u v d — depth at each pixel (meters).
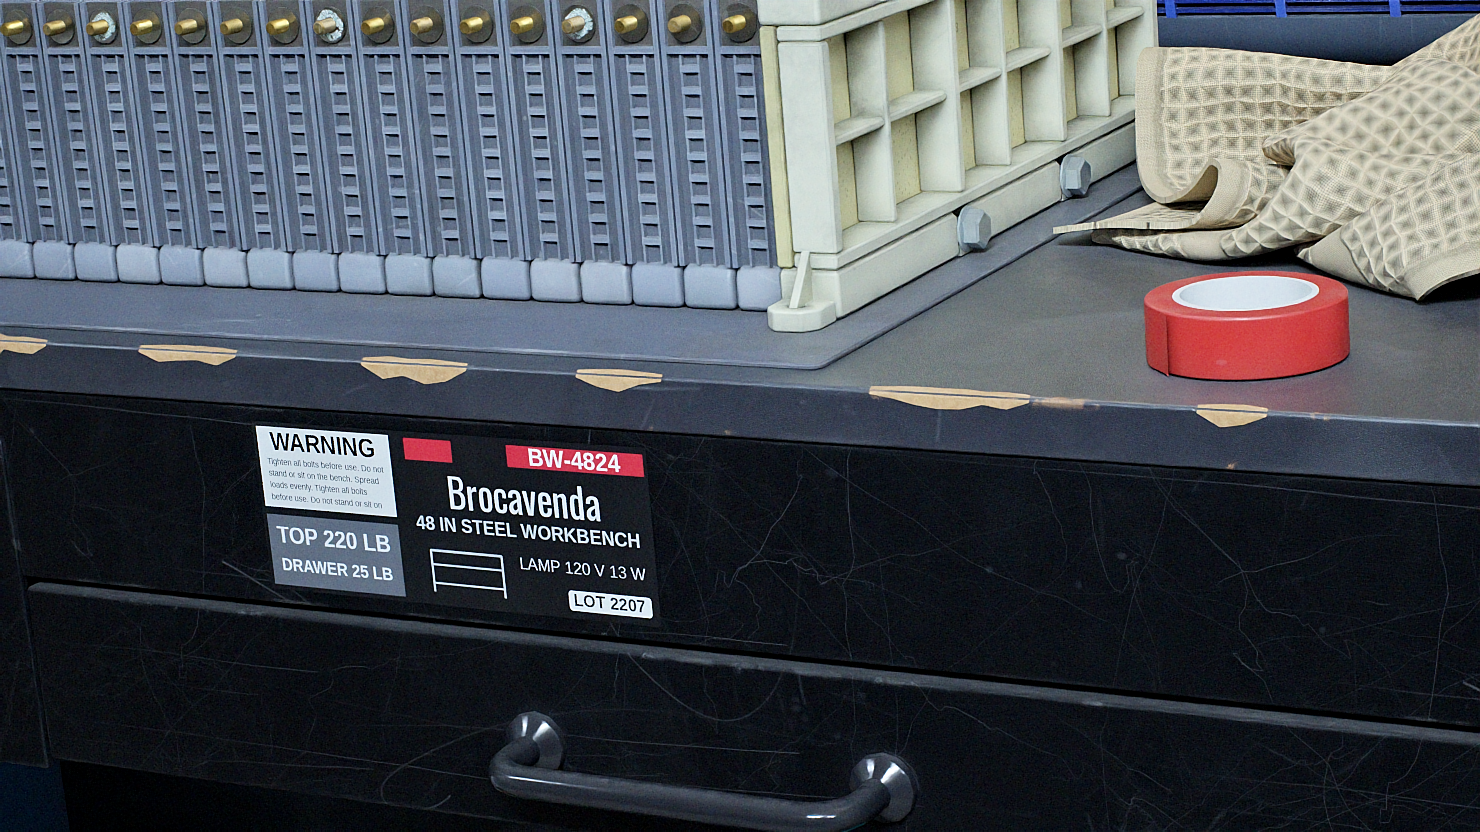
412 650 1.013
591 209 1.022
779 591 0.940
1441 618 0.840
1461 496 0.828
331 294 1.080
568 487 0.967
